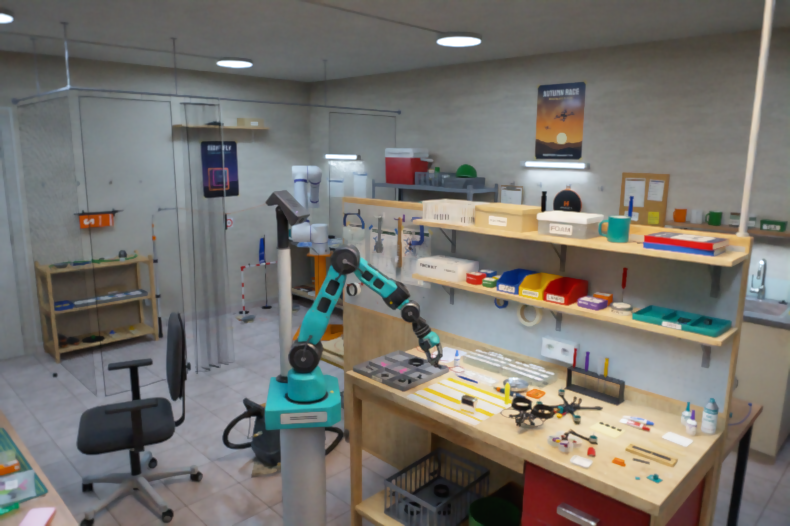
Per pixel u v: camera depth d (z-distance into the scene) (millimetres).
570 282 2329
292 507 2148
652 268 2107
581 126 4414
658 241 1909
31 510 1676
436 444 3009
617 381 2262
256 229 6487
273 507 2921
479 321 2718
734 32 3600
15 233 4786
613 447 1874
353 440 2555
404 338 3097
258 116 6296
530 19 3372
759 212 3637
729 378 1965
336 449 3502
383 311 3190
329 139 6584
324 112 6585
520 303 2307
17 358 4918
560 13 3212
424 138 5564
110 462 3312
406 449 3203
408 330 3067
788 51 3411
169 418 2901
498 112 4931
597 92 4289
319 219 6913
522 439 1924
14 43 4238
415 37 3965
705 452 1847
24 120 4512
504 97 4868
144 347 5244
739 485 2522
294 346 2051
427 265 2649
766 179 3585
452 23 3511
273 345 5347
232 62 4928
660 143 4016
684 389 2080
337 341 4048
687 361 2060
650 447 1875
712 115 3756
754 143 1828
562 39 3957
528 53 4549
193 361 4917
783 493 3063
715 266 1947
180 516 2834
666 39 3882
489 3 3019
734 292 1921
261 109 6310
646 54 4001
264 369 4761
